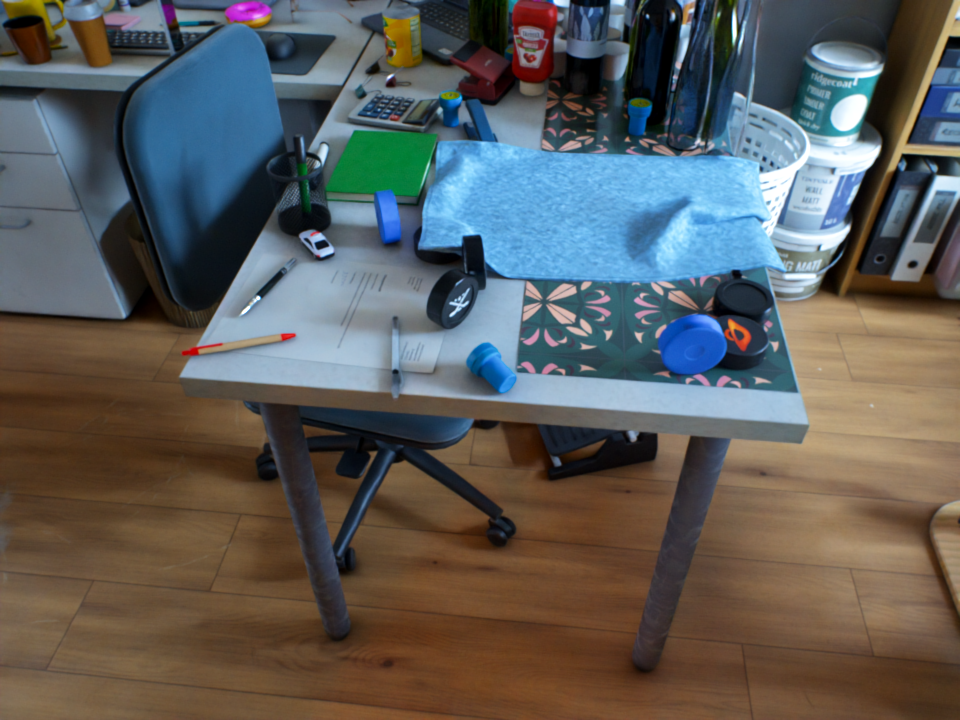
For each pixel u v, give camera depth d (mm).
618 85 1551
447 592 1539
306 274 1091
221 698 1386
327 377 939
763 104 2178
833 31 2027
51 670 1424
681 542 1128
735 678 1411
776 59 2090
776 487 1729
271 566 1583
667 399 911
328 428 1339
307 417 1334
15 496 1714
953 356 2044
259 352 971
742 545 1618
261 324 1011
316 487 1176
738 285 1031
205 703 1379
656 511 1682
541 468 1770
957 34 1725
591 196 1234
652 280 1072
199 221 1241
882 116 2008
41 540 1630
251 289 1066
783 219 2058
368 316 1023
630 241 1141
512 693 1391
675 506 1096
